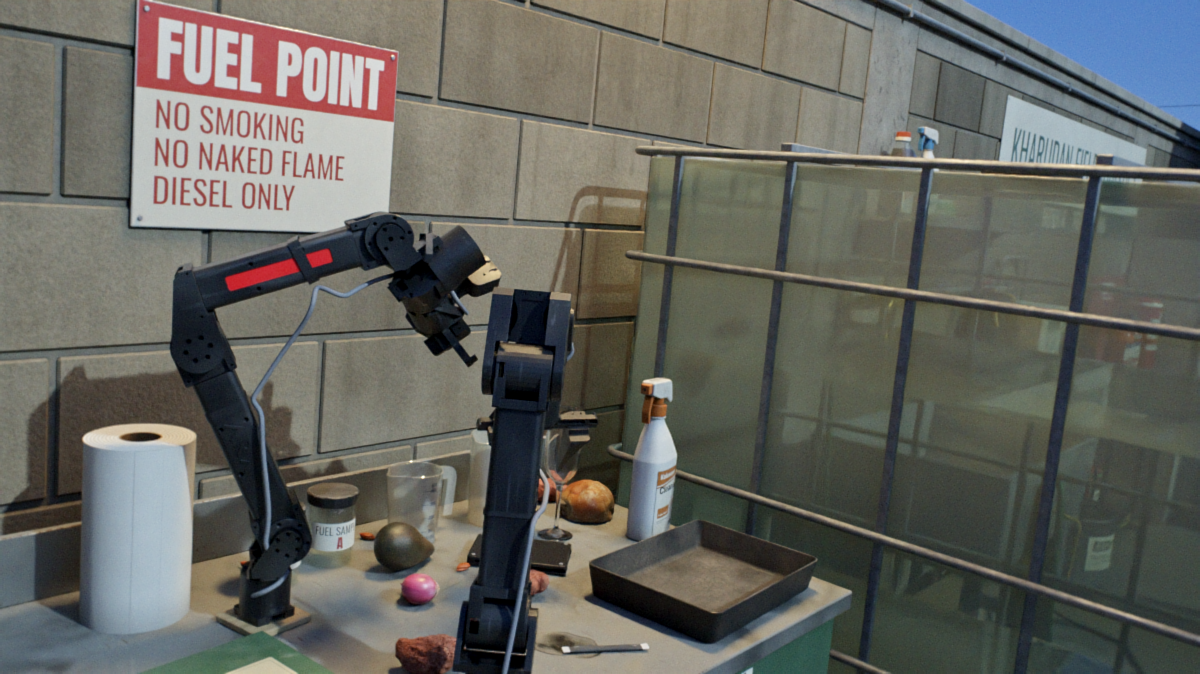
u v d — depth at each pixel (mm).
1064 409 1369
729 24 2237
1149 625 1296
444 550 1491
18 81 1173
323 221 1510
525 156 1819
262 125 1410
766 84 2389
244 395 1140
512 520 997
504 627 983
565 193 1915
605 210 2012
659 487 1590
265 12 1394
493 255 1796
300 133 1458
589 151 1949
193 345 1090
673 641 1252
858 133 2784
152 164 1301
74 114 1225
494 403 1002
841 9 2605
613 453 1923
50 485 1276
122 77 1262
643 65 2034
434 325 1258
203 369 1098
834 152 1753
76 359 1271
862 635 1588
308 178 1479
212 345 1105
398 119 1593
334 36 1483
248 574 1166
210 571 1340
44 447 1258
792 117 2502
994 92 3502
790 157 1635
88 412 1293
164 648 1119
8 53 1161
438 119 1655
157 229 1325
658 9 2041
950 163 1453
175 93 1310
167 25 1288
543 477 1053
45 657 1077
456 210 1714
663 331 1843
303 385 1534
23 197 1201
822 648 1470
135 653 1102
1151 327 1282
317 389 1561
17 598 1191
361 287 1176
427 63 1620
